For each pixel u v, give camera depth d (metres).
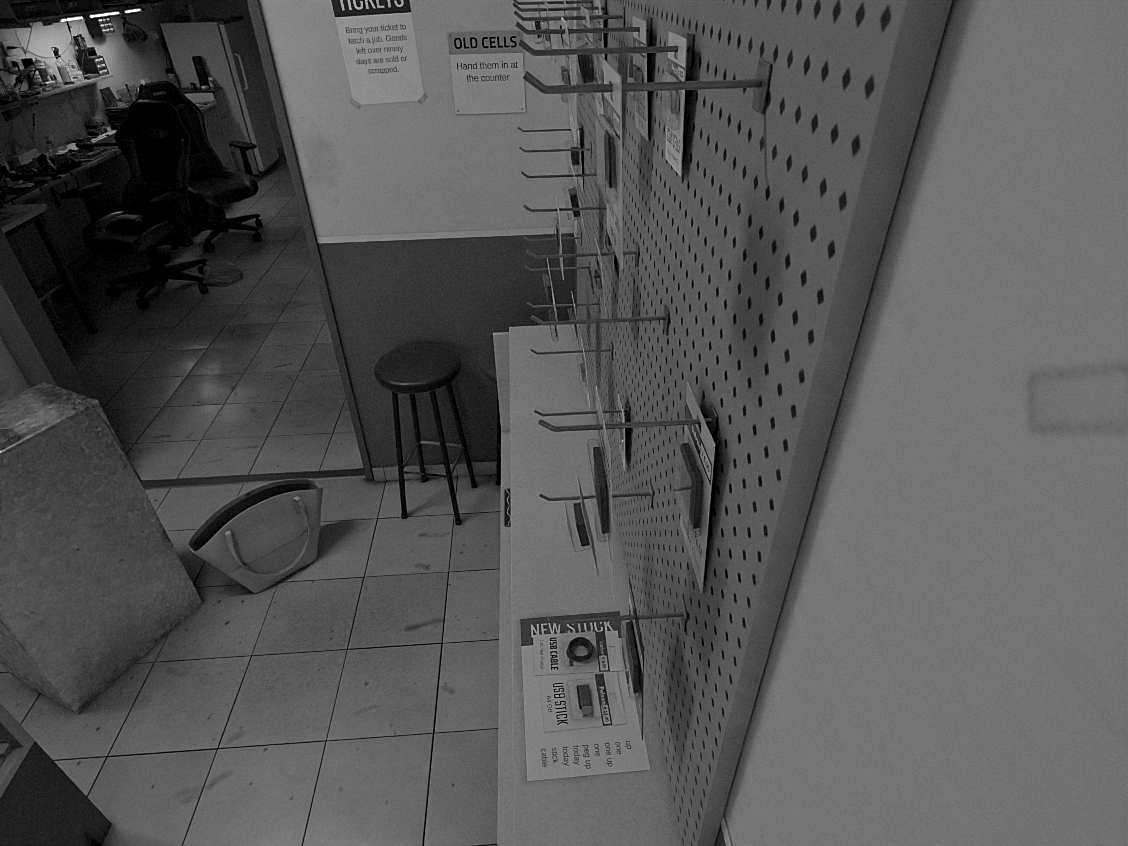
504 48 1.856
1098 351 0.206
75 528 1.771
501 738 1.327
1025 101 0.229
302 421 3.107
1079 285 0.211
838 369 0.360
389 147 1.992
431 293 2.276
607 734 0.936
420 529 2.501
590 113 1.348
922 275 0.294
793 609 0.464
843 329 0.346
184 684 1.979
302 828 1.643
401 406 2.541
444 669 2.004
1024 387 0.237
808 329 0.365
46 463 1.664
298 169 2.001
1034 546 0.236
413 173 2.040
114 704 1.929
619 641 1.063
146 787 1.732
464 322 2.349
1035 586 0.237
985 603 0.264
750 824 0.592
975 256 0.259
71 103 4.740
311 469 2.810
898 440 0.320
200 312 4.109
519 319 2.356
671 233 0.683
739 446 0.497
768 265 0.419
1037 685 0.238
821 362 0.357
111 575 1.900
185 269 4.472
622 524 1.191
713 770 0.627
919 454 0.303
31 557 1.684
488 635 2.103
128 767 1.776
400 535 2.477
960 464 0.275
